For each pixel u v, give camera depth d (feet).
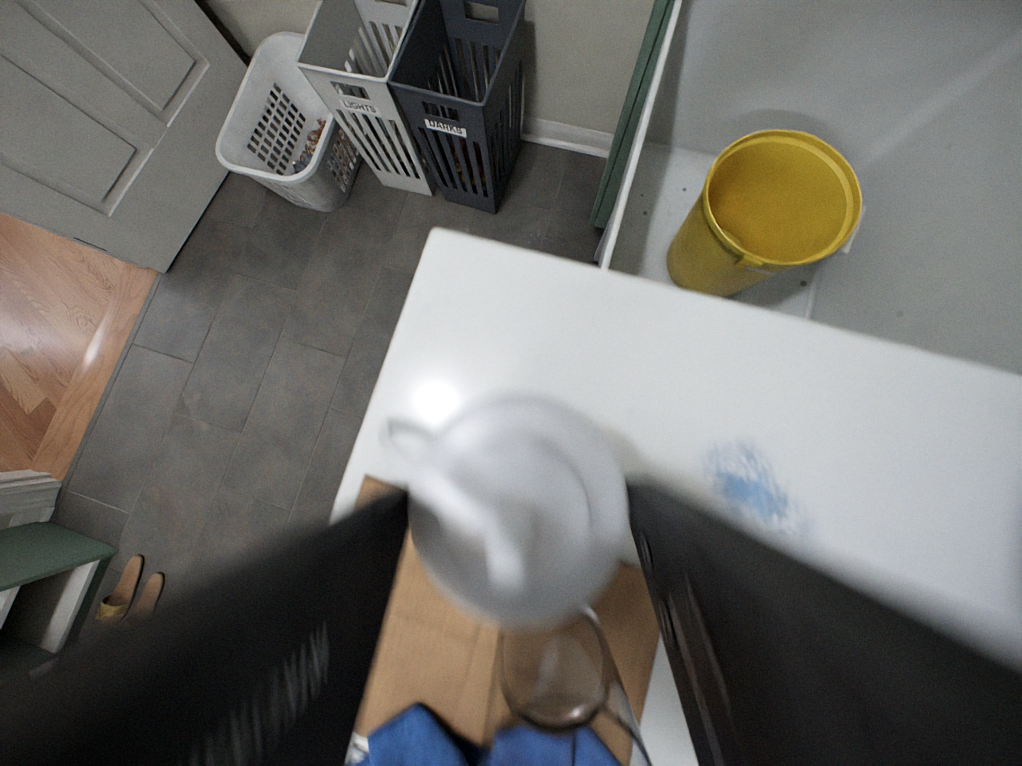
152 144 3.927
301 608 0.181
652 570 0.268
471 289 0.906
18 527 3.970
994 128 1.518
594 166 4.472
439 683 0.757
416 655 0.769
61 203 3.490
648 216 2.414
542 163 4.526
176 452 4.253
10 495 3.870
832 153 1.667
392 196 4.594
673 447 0.814
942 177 1.674
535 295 0.892
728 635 0.164
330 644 0.204
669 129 2.358
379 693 0.762
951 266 1.525
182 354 4.444
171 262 4.605
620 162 2.967
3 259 4.833
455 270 0.916
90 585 3.970
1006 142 1.459
